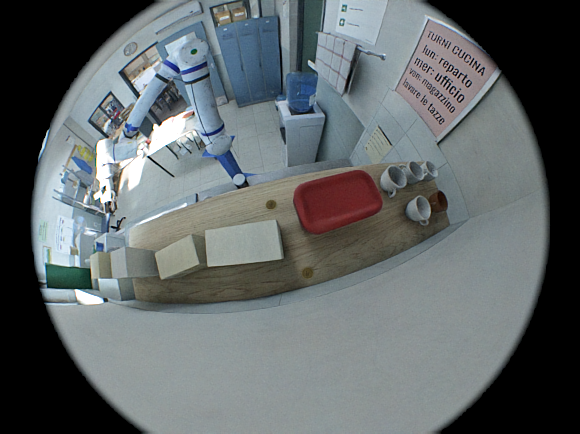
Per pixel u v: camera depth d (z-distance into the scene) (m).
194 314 0.191
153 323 0.126
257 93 2.063
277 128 2.122
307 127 1.080
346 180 0.266
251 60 1.350
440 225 0.309
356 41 0.306
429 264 0.146
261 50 1.200
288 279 0.287
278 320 0.148
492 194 0.131
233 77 1.580
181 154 2.060
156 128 1.279
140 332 0.086
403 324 0.068
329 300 0.176
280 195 0.327
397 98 0.359
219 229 0.234
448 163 0.274
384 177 0.296
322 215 0.250
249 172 1.927
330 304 0.161
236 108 2.302
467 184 0.221
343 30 0.295
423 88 0.215
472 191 0.207
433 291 0.084
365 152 0.747
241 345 0.097
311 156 1.516
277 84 1.957
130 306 0.187
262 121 2.172
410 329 0.059
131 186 1.962
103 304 0.135
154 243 0.301
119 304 0.180
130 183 1.983
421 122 0.306
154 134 1.317
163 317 0.160
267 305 0.212
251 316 0.173
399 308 0.091
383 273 0.208
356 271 0.289
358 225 0.311
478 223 0.151
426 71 0.156
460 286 0.061
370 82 0.439
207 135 0.655
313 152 1.451
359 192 0.261
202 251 0.252
